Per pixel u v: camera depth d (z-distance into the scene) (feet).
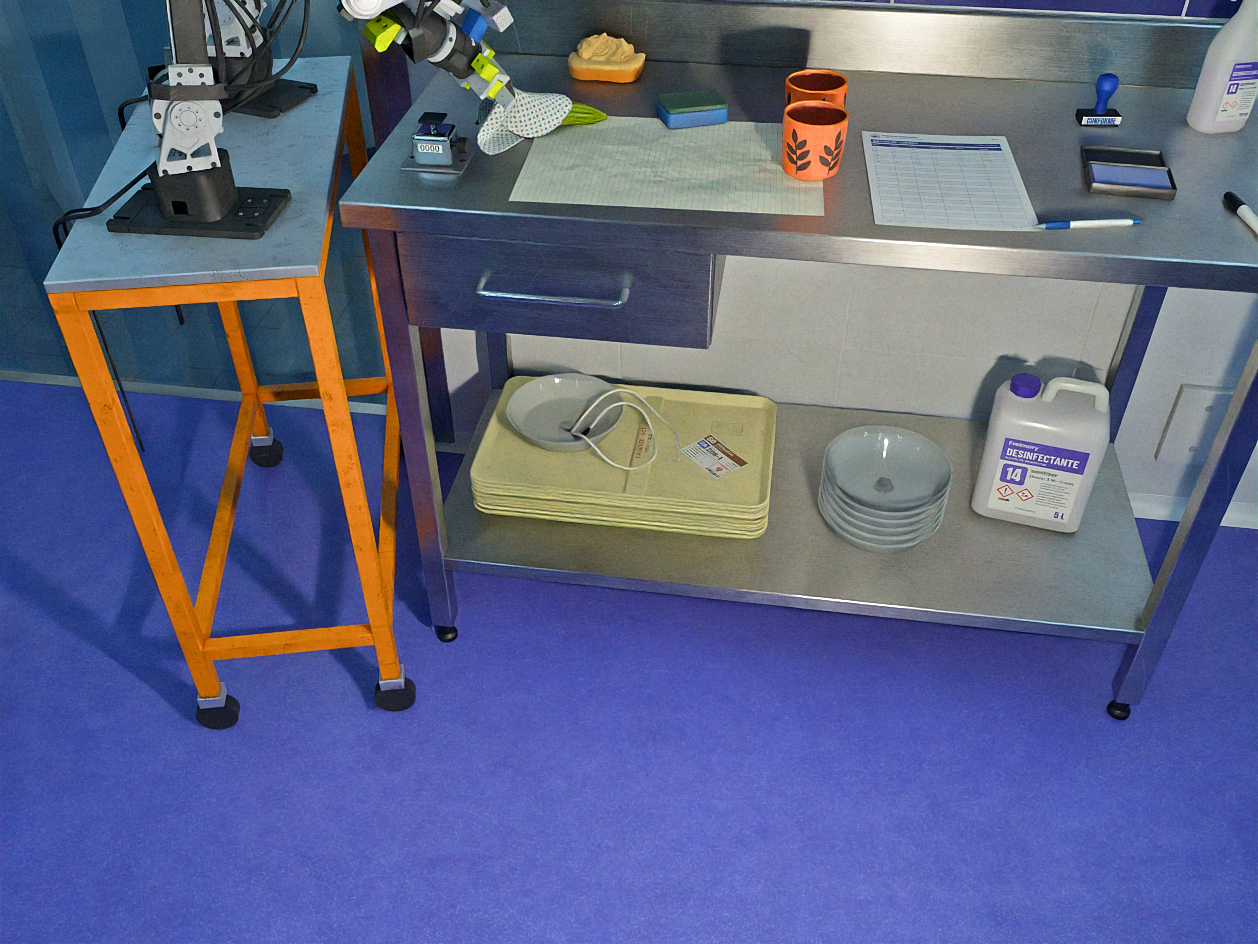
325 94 6.076
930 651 6.859
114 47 10.034
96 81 10.095
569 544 6.540
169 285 4.634
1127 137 5.492
